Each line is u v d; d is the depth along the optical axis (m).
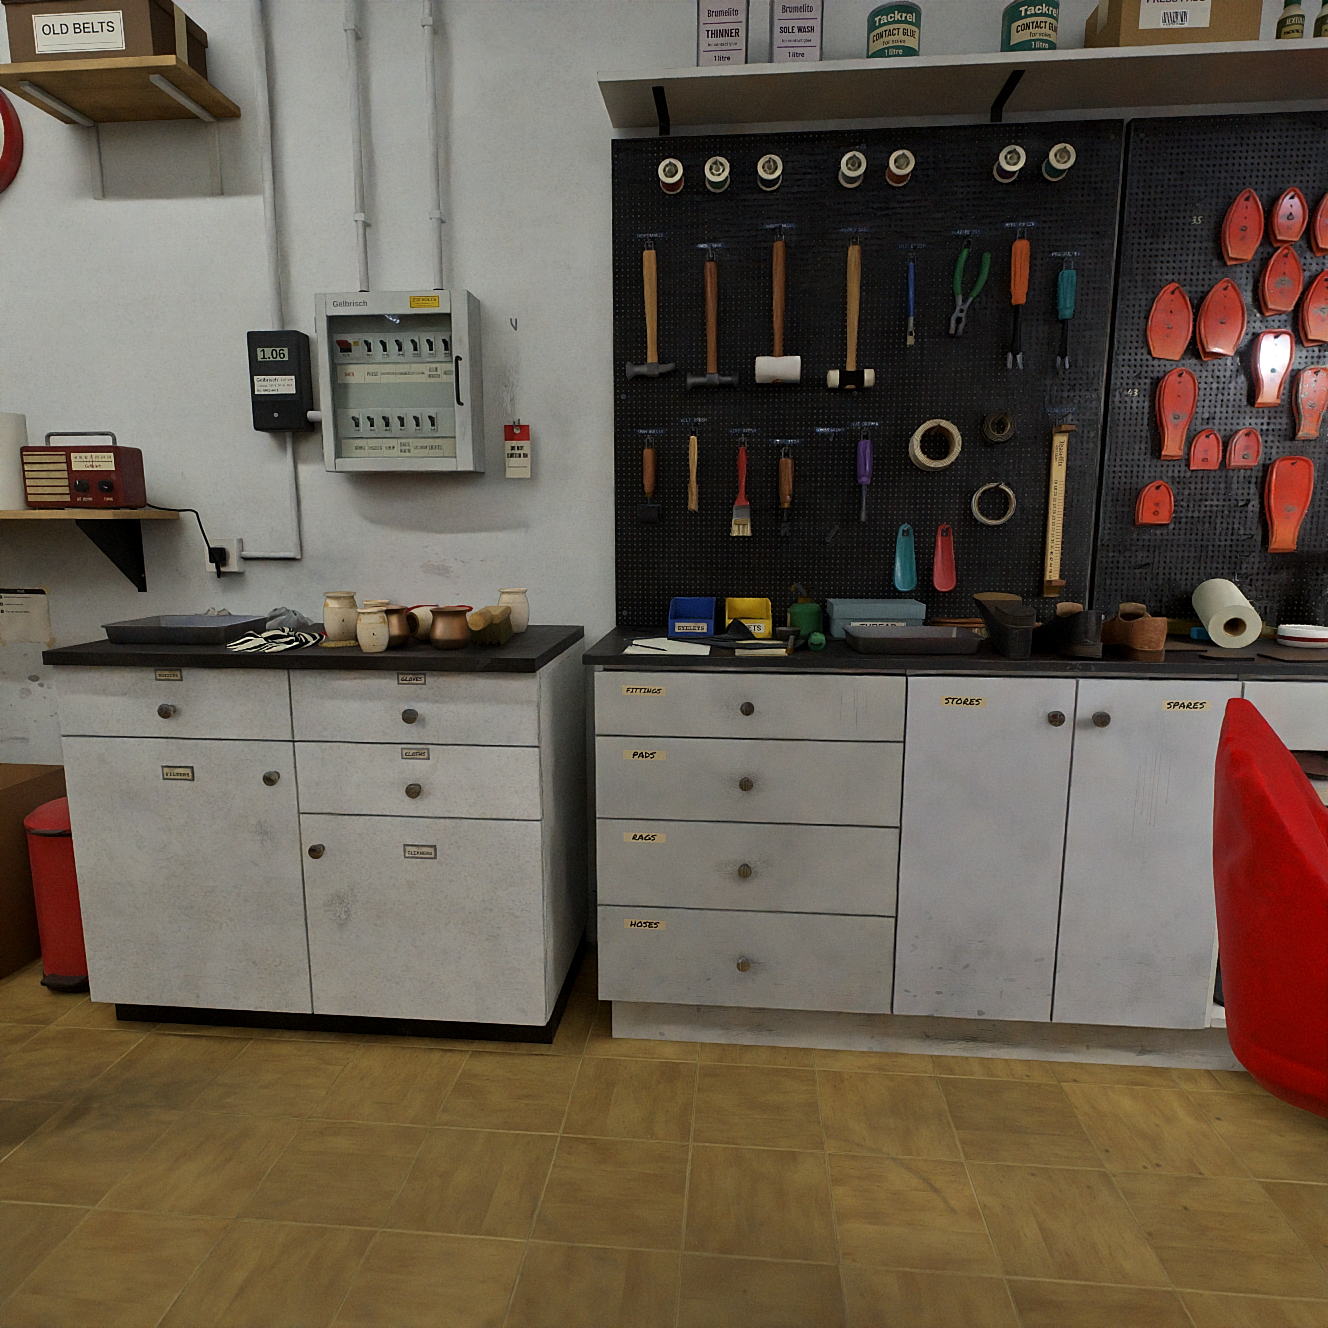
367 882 1.787
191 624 2.026
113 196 2.118
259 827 1.789
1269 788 0.719
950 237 1.935
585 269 2.045
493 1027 1.886
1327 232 1.846
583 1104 1.687
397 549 2.196
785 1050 1.858
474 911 1.775
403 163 2.044
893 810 1.700
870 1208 1.432
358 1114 1.659
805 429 2.030
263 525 2.218
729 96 1.837
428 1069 1.794
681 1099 1.701
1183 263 1.901
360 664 1.690
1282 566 1.983
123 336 2.171
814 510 2.058
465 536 2.174
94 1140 1.590
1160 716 1.625
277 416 2.102
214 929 1.837
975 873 1.706
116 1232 1.385
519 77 1.990
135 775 1.795
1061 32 1.877
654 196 1.977
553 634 1.998
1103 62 1.701
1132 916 1.691
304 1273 1.309
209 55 2.044
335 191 2.068
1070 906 1.699
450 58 1.997
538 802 1.725
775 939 1.766
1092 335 1.941
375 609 1.753
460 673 1.696
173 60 1.824
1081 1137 1.596
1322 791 1.626
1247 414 1.938
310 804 1.770
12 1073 1.782
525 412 2.112
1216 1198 1.453
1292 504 1.940
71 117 2.034
